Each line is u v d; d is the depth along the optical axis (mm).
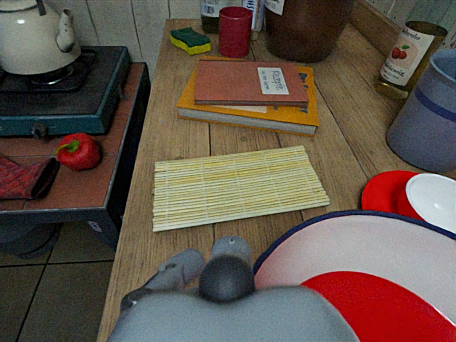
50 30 619
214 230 350
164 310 60
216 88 506
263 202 371
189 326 57
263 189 384
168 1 828
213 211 357
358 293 265
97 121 626
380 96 573
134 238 337
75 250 1215
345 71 642
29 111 616
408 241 258
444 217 351
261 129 486
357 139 476
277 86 517
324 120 511
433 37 464
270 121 474
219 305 63
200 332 56
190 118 501
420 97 390
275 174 404
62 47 637
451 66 415
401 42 502
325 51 650
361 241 269
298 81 532
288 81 531
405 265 265
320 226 253
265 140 468
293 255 256
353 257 275
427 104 379
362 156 448
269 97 491
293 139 472
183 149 447
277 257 241
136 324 58
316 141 470
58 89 653
